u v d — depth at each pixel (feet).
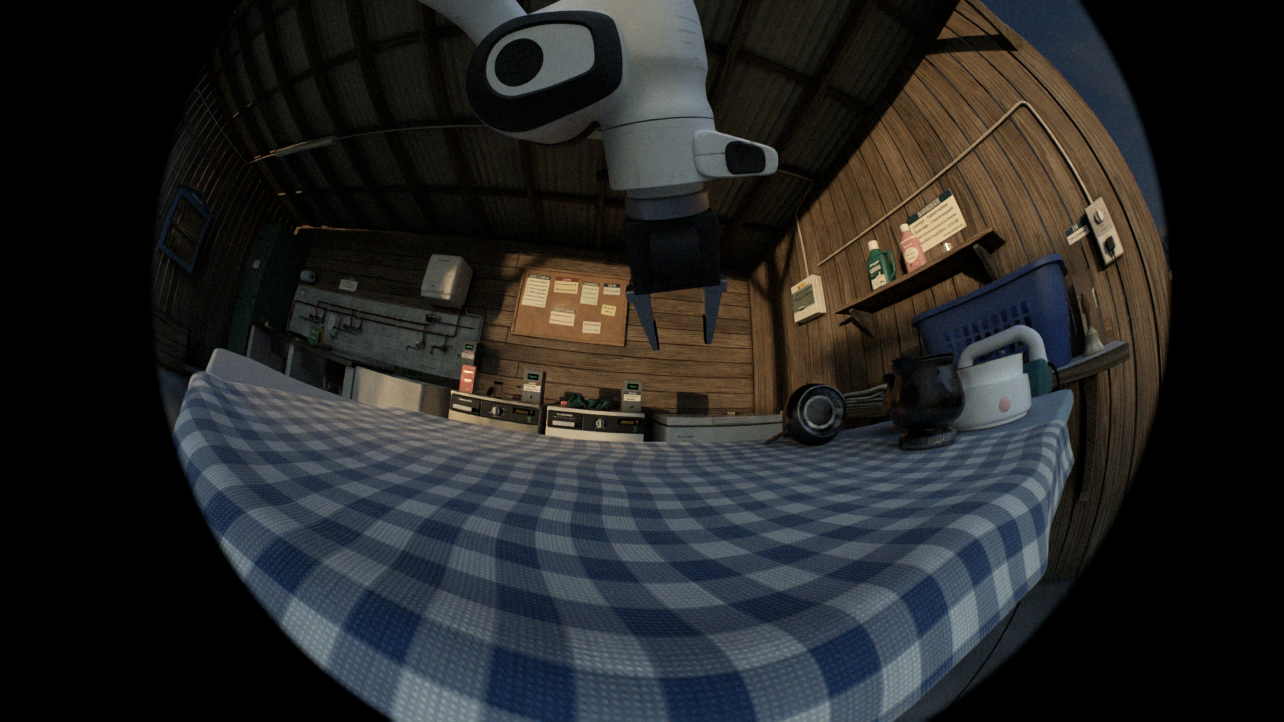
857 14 2.960
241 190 2.839
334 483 0.181
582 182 7.462
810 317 6.139
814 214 6.511
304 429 0.265
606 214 8.588
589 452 0.908
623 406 5.937
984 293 1.621
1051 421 0.250
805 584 0.170
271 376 0.418
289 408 0.303
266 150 3.322
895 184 4.068
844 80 4.492
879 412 2.454
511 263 8.336
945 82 2.587
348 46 2.679
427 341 6.908
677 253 0.694
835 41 3.693
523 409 5.252
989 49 1.518
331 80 3.128
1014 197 1.876
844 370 5.036
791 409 1.043
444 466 0.445
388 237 7.748
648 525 0.352
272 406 0.245
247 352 3.103
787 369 6.964
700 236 0.739
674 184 0.632
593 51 0.458
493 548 0.216
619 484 0.566
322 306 6.105
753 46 4.259
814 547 0.243
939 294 3.183
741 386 8.426
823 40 3.875
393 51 3.354
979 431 0.538
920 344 3.445
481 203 7.923
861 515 0.300
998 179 2.089
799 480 0.554
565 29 0.424
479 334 7.369
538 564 0.208
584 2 0.443
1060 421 0.222
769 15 3.639
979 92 2.023
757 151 0.635
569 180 7.354
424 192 7.051
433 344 6.929
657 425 6.556
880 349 4.239
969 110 2.308
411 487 0.293
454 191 7.168
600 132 5.392
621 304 8.561
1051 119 0.983
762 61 4.382
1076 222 0.970
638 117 0.571
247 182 3.068
